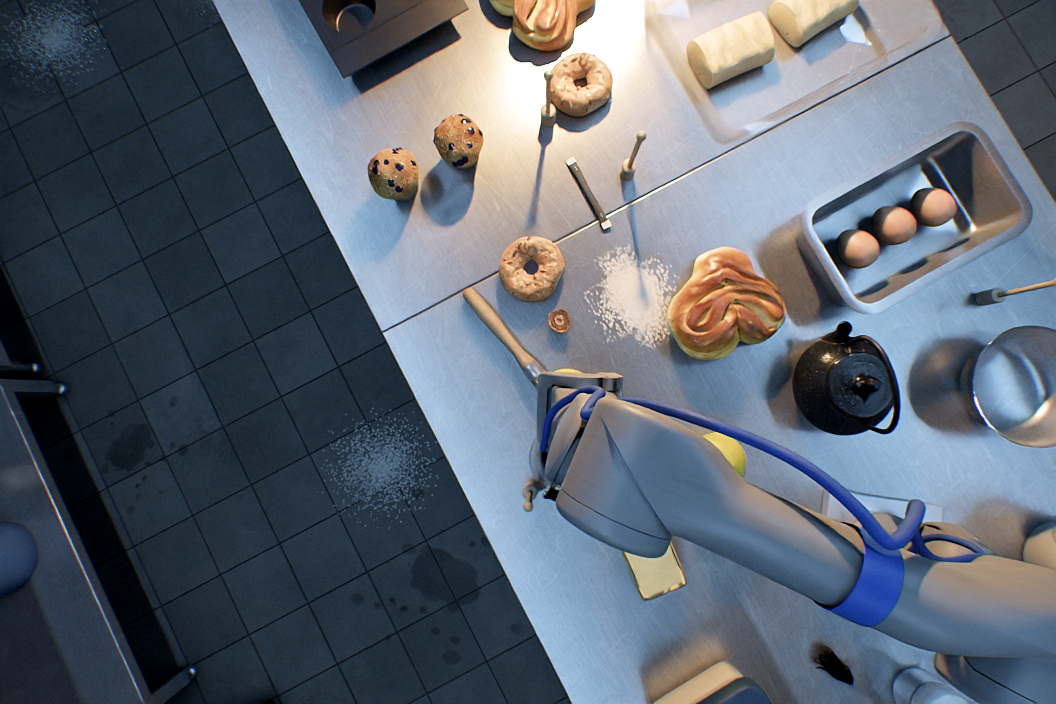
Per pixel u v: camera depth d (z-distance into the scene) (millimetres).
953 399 690
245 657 1552
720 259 666
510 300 707
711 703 589
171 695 1434
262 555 1572
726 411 693
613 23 733
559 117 724
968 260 637
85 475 1596
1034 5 1662
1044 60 1649
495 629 1548
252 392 1607
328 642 1552
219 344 1619
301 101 730
